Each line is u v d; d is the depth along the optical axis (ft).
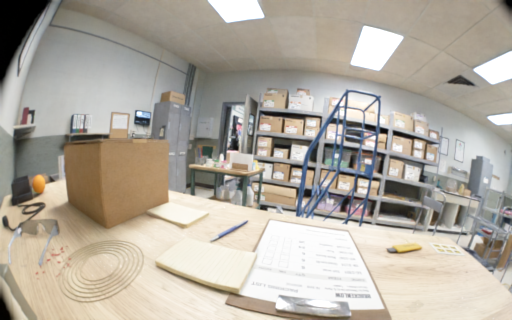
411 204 9.213
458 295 0.587
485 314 0.335
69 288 0.340
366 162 9.640
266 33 6.721
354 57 7.582
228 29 6.323
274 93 9.834
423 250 1.206
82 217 0.924
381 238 1.447
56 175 3.177
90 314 0.314
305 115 10.766
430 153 8.410
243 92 12.000
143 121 7.743
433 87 7.350
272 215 1.774
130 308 0.456
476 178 8.234
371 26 4.633
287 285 0.807
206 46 7.874
